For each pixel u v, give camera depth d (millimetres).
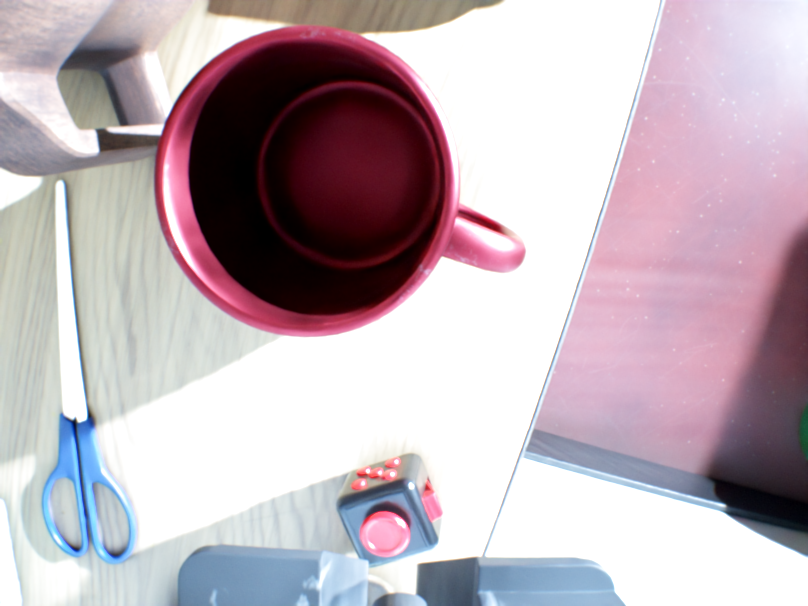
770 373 1019
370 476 296
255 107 264
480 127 283
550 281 292
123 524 336
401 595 130
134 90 281
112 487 328
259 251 273
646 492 974
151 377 319
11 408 331
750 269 994
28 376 326
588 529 823
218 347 312
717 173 974
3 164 203
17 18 163
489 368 301
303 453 318
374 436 313
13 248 315
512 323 297
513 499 853
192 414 320
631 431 1059
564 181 284
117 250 309
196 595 146
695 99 958
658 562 781
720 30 933
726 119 958
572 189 284
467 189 288
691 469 1060
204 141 237
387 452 313
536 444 1011
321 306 238
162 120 284
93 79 295
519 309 295
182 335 313
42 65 194
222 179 261
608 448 1068
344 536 324
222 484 325
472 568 155
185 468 326
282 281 261
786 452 1039
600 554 771
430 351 303
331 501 321
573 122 279
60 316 314
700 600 715
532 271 292
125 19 235
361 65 232
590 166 281
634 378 1043
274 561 147
